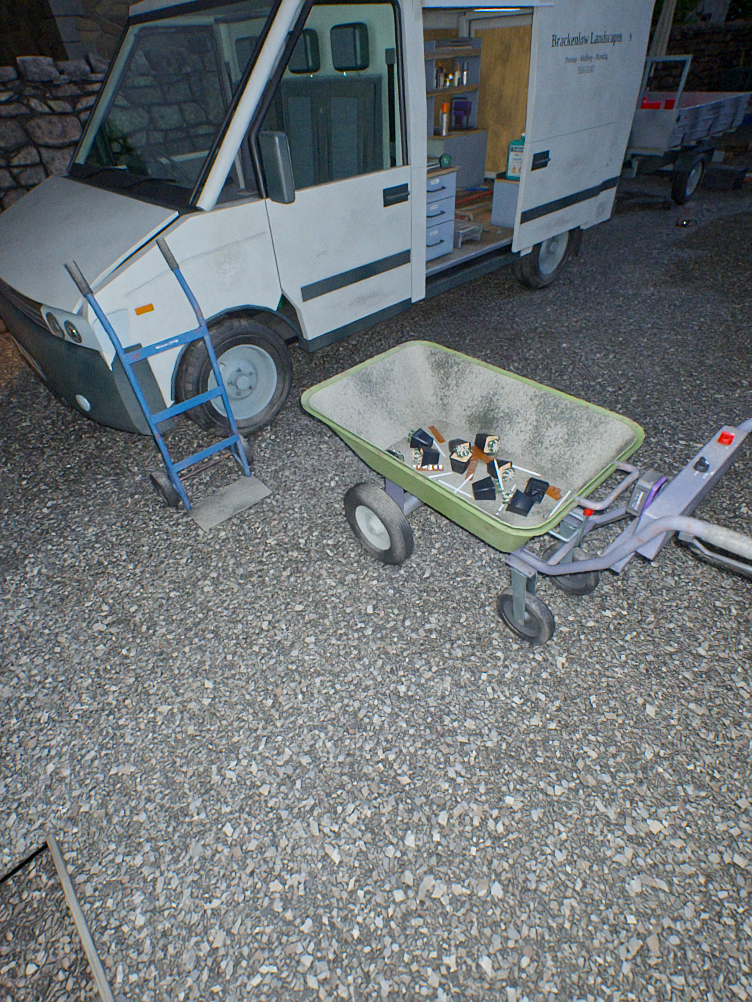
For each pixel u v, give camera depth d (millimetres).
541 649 1776
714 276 4355
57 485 2653
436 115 4869
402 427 2039
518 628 1806
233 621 1947
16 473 2753
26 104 3746
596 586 1840
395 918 1248
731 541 916
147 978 1186
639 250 4987
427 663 1766
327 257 2623
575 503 1339
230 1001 1149
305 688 1721
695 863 1298
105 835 1423
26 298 2273
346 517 2343
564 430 1757
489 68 4585
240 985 1174
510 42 4349
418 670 1748
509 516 1664
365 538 2112
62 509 2502
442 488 1421
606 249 5058
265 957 1206
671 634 1796
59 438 2998
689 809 1390
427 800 1446
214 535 2304
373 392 1996
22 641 1932
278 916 1267
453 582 2028
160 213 2132
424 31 4329
